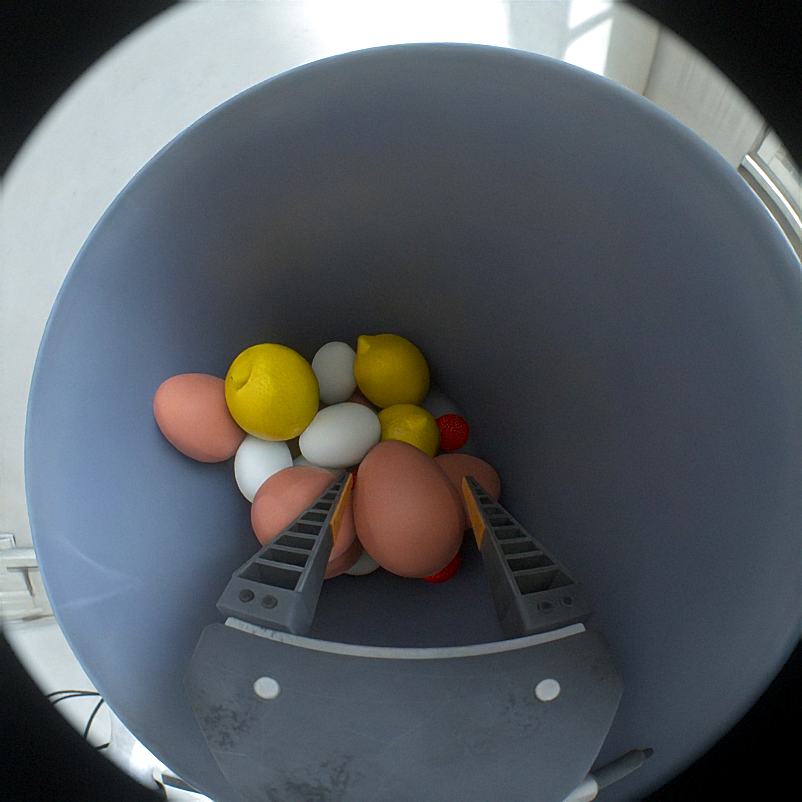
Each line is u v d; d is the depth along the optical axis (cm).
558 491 12.3
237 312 16.9
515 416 17.7
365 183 10.0
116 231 6.7
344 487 12.6
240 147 7.2
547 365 12.1
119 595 7.2
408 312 19.8
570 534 10.1
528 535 8.9
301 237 13.6
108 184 7.5
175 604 10.1
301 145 7.9
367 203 11.3
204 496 18.0
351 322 22.3
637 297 5.6
